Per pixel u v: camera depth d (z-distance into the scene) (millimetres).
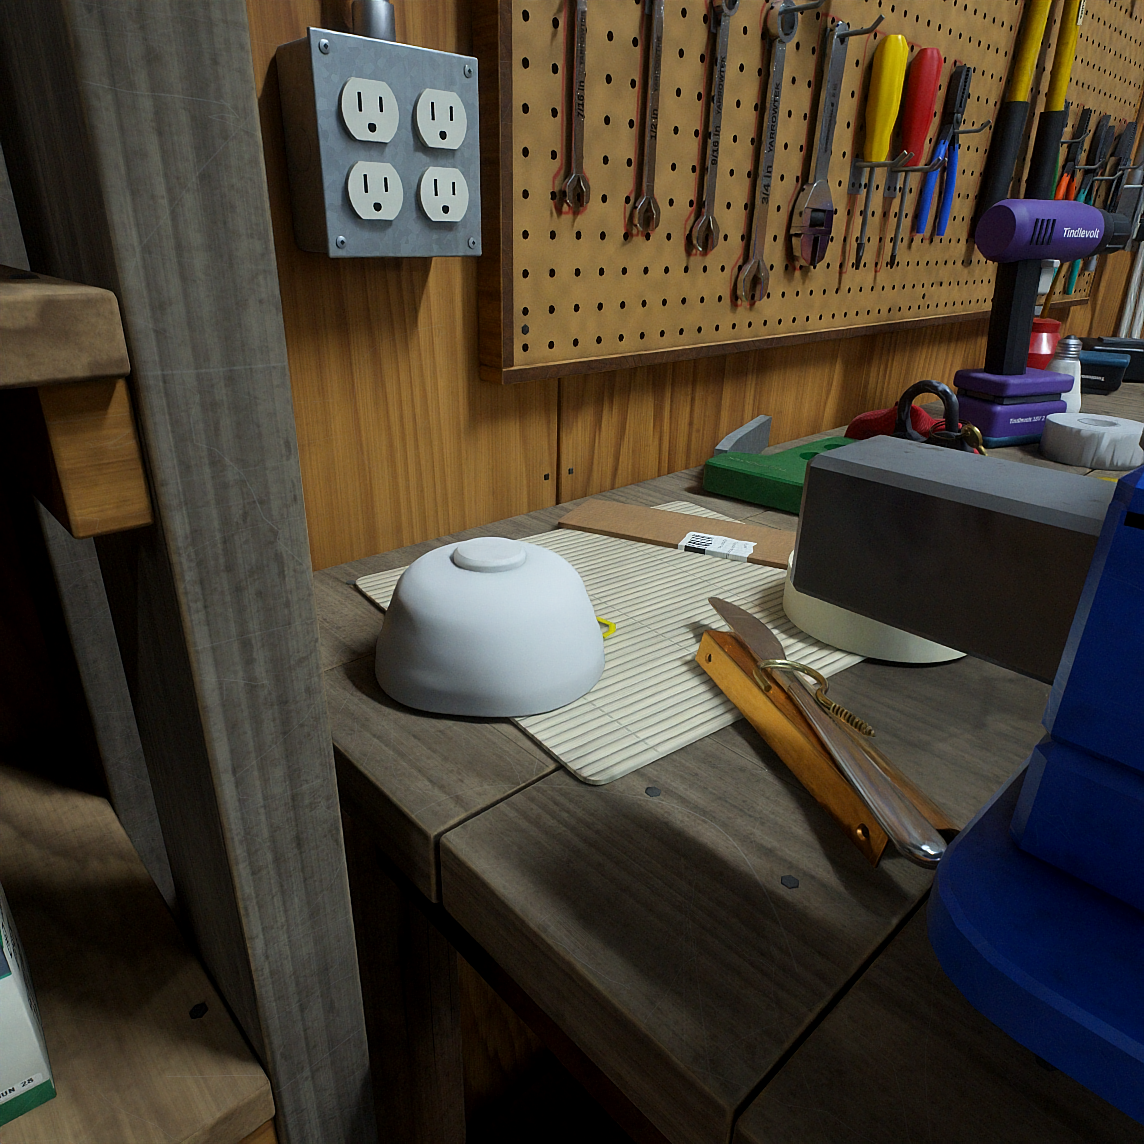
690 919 268
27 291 162
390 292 520
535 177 539
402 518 582
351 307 505
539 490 668
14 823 388
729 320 731
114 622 275
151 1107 265
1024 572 193
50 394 175
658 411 741
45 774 422
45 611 405
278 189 454
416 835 312
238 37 175
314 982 279
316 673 240
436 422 576
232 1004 297
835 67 701
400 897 553
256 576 217
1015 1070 222
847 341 935
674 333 685
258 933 256
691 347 700
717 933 263
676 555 558
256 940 256
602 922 266
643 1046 234
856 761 308
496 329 559
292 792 248
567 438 671
